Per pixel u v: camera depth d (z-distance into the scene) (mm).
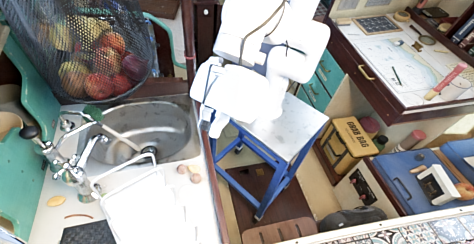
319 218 1670
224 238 680
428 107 1198
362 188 1493
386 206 1351
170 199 745
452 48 1476
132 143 996
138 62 741
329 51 1623
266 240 1033
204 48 2100
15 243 108
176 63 1602
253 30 399
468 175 1426
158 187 764
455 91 1199
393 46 1479
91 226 704
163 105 1005
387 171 1352
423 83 1302
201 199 772
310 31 814
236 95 370
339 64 1545
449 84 1203
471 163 1417
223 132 2019
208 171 813
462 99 1223
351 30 1561
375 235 792
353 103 1734
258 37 416
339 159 1757
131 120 1033
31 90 774
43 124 813
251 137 1086
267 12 412
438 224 833
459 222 844
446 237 812
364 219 1225
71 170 629
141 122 1054
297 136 1073
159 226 698
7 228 675
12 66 795
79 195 739
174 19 1947
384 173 1358
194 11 1976
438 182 1231
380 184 1364
